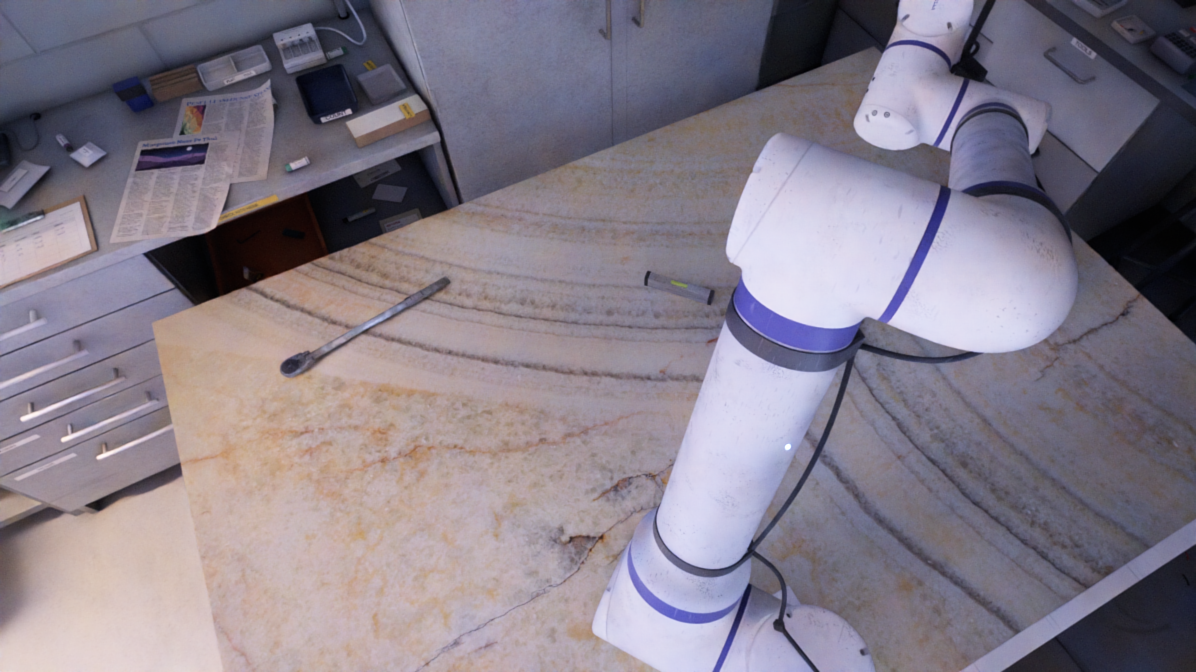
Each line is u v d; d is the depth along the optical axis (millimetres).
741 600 901
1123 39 1607
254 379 1384
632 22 1539
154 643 1821
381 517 1242
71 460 1741
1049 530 1215
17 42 1419
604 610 906
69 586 1896
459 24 1337
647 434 1315
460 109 1496
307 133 1490
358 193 1897
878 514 1233
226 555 1212
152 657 1805
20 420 1558
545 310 1456
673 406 1343
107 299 1419
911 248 518
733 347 642
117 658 1804
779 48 2586
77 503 1885
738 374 644
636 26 1553
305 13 1653
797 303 575
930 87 975
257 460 1299
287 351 1415
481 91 1486
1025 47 1814
